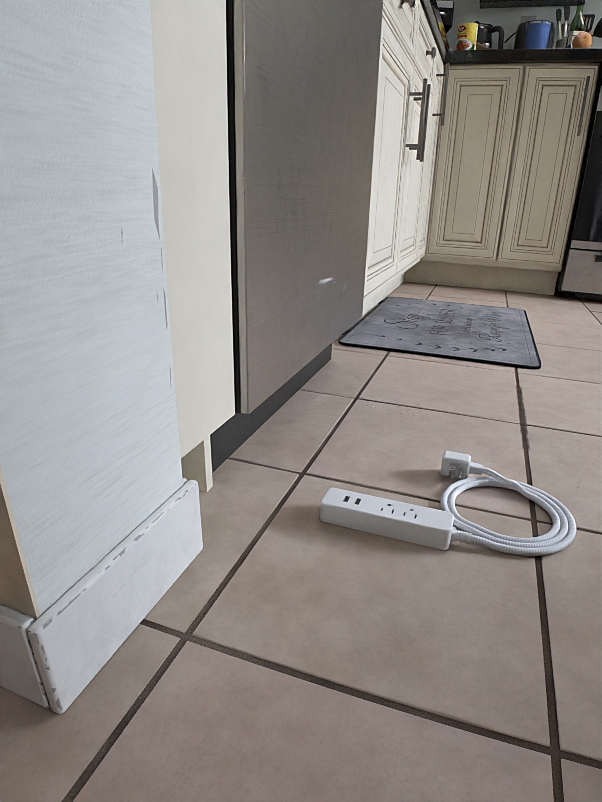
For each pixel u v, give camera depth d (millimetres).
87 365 347
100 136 321
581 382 1083
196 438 524
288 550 544
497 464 733
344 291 942
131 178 357
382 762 335
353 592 487
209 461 638
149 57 350
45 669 337
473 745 347
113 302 362
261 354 616
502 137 1902
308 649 423
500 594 488
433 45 1549
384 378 1070
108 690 380
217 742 345
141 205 372
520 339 1381
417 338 1354
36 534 325
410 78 1277
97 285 343
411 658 416
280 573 510
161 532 452
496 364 1180
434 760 337
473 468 680
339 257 874
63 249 309
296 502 630
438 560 534
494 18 2259
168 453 466
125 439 401
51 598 347
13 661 349
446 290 2142
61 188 299
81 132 305
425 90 1275
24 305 289
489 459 747
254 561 526
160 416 443
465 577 510
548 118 1826
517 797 313
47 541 336
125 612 416
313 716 366
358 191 924
